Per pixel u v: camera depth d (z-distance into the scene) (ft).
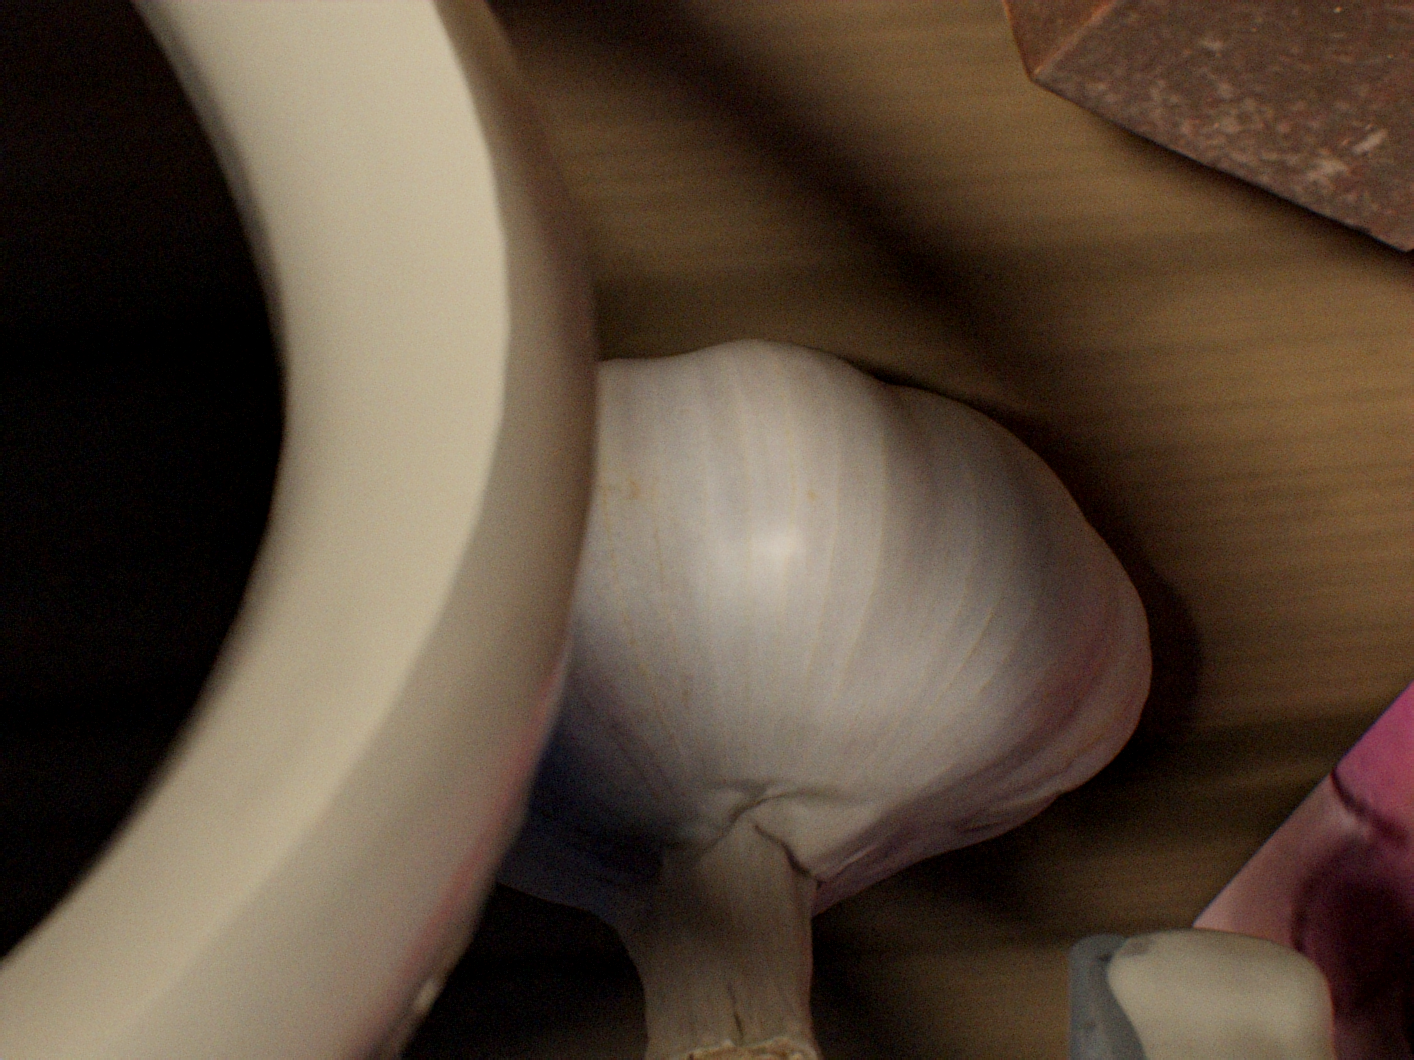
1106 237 0.805
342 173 0.362
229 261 0.775
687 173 0.771
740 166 0.771
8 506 0.834
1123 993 0.581
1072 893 1.039
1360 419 0.871
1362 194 0.701
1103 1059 0.578
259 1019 0.256
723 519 0.713
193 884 0.264
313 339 0.351
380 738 0.281
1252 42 0.661
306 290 0.359
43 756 0.919
